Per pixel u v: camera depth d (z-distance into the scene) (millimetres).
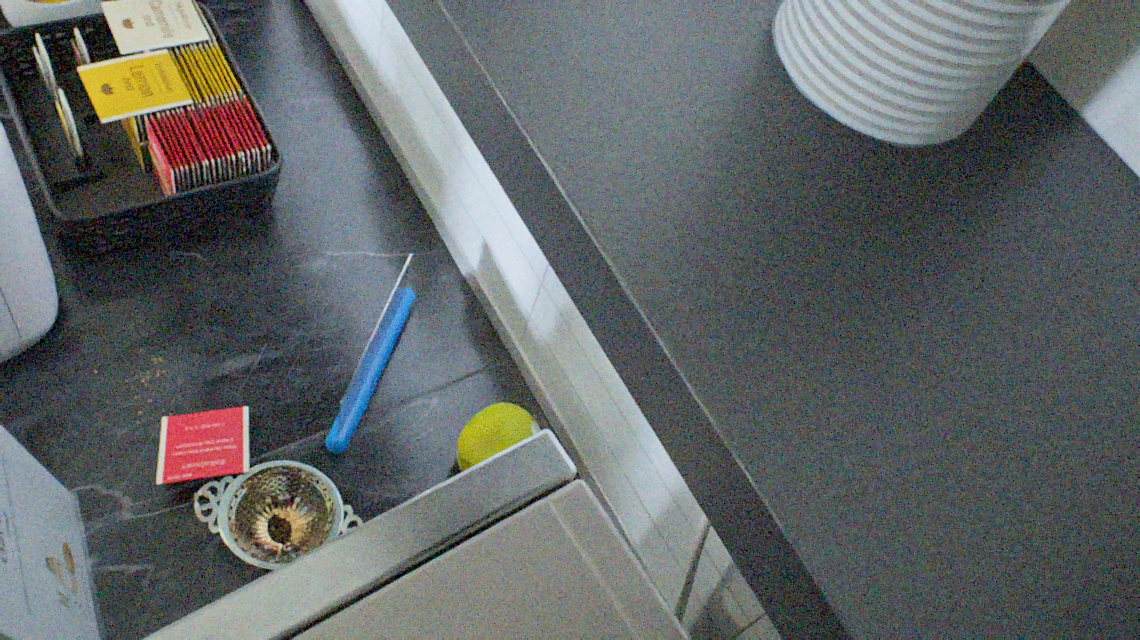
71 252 849
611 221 292
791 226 309
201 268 871
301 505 776
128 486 758
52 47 913
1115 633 260
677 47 339
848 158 331
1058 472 283
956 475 274
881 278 306
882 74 319
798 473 262
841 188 323
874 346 291
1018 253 327
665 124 319
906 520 263
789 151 326
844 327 292
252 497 777
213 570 741
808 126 335
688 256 292
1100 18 358
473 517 493
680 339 276
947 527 265
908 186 331
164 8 908
